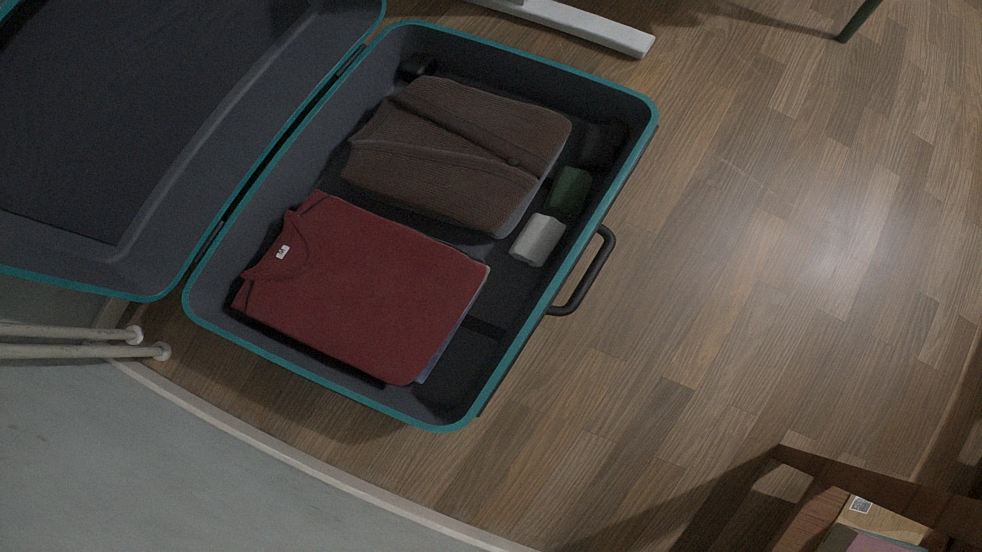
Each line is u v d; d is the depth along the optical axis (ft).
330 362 2.501
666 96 2.925
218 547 1.429
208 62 2.010
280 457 2.446
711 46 2.986
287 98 2.316
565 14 2.866
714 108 2.917
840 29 3.039
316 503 2.142
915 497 1.473
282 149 2.331
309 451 2.626
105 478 1.459
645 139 2.346
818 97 2.943
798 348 2.713
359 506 2.321
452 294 2.364
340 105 2.497
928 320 2.736
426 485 2.605
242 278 2.594
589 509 2.588
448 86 2.519
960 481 2.581
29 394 1.665
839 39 2.993
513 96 2.815
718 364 2.700
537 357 2.704
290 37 2.363
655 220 2.811
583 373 2.693
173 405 2.446
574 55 2.962
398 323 2.356
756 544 2.550
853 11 3.074
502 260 2.679
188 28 1.791
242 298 2.374
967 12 3.148
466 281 2.362
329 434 2.640
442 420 2.247
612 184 2.310
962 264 2.790
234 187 2.243
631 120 2.581
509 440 2.642
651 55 2.968
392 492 2.598
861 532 1.975
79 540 1.062
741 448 2.634
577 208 2.579
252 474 2.130
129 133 1.865
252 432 2.546
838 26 3.043
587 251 2.785
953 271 2.783
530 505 2.592
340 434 2.641
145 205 2.183
